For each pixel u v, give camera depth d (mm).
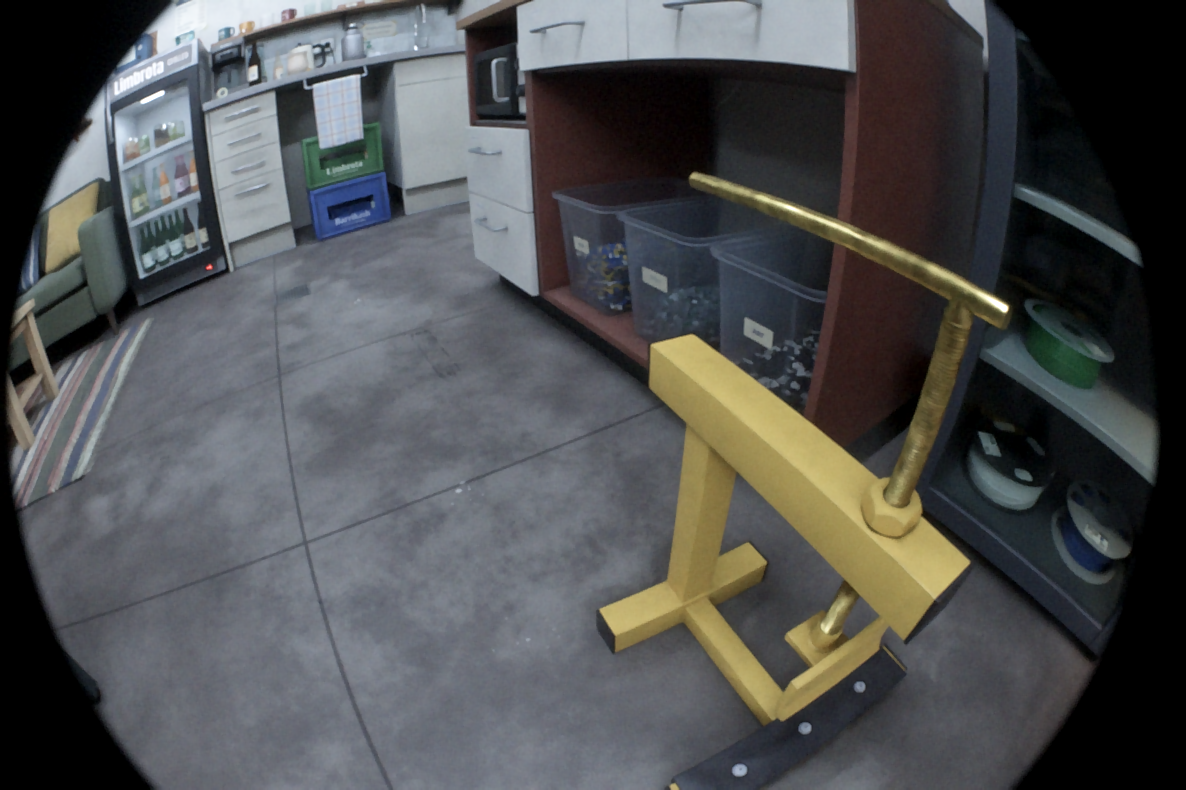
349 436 1004
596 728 530
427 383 1158
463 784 463
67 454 930
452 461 937
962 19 471
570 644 632
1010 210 458
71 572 614
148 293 1859
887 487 309
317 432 1017
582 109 1086
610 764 489
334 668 581
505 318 1416
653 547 764
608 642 617
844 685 489
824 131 1028
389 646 620
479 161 1318
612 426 1010
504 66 1084
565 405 1071
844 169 497
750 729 511
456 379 1167
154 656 528
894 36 419
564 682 585
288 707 518
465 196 2680
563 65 848
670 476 890
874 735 468
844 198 514
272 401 1123
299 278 1865
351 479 898
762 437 400
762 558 677
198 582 670
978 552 674
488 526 807
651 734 520
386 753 487
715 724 523
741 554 687
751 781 410
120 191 1501
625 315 1155
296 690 543
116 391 1217
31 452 926
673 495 852
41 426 1053
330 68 1846
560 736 522
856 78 425
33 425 1061
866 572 316
